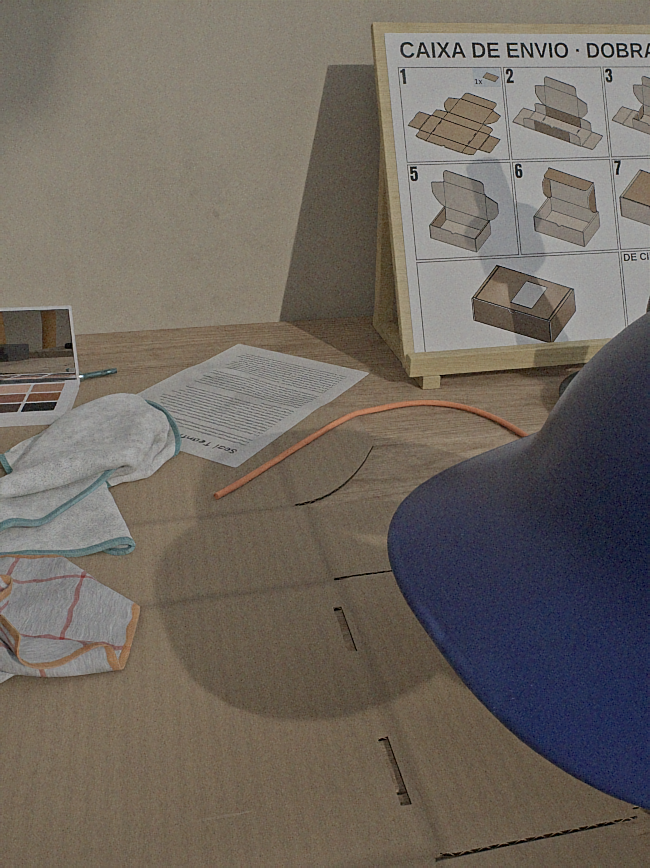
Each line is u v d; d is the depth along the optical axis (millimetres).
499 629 245
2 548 480
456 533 286
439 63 723
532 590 253
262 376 726
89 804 327
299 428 631
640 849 311
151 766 344
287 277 858
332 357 774
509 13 786
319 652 407
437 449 608
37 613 412
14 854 307
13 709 372
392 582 458
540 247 738
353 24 760
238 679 390
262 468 566
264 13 740
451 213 722
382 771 342
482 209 728
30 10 700
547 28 746
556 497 275
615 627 235
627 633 232
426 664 400
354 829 318
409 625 425
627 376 269
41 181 763
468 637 245
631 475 248
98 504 512
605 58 756
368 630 422
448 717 369
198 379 715
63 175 765
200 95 759
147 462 559
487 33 733
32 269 797
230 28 740
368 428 639
